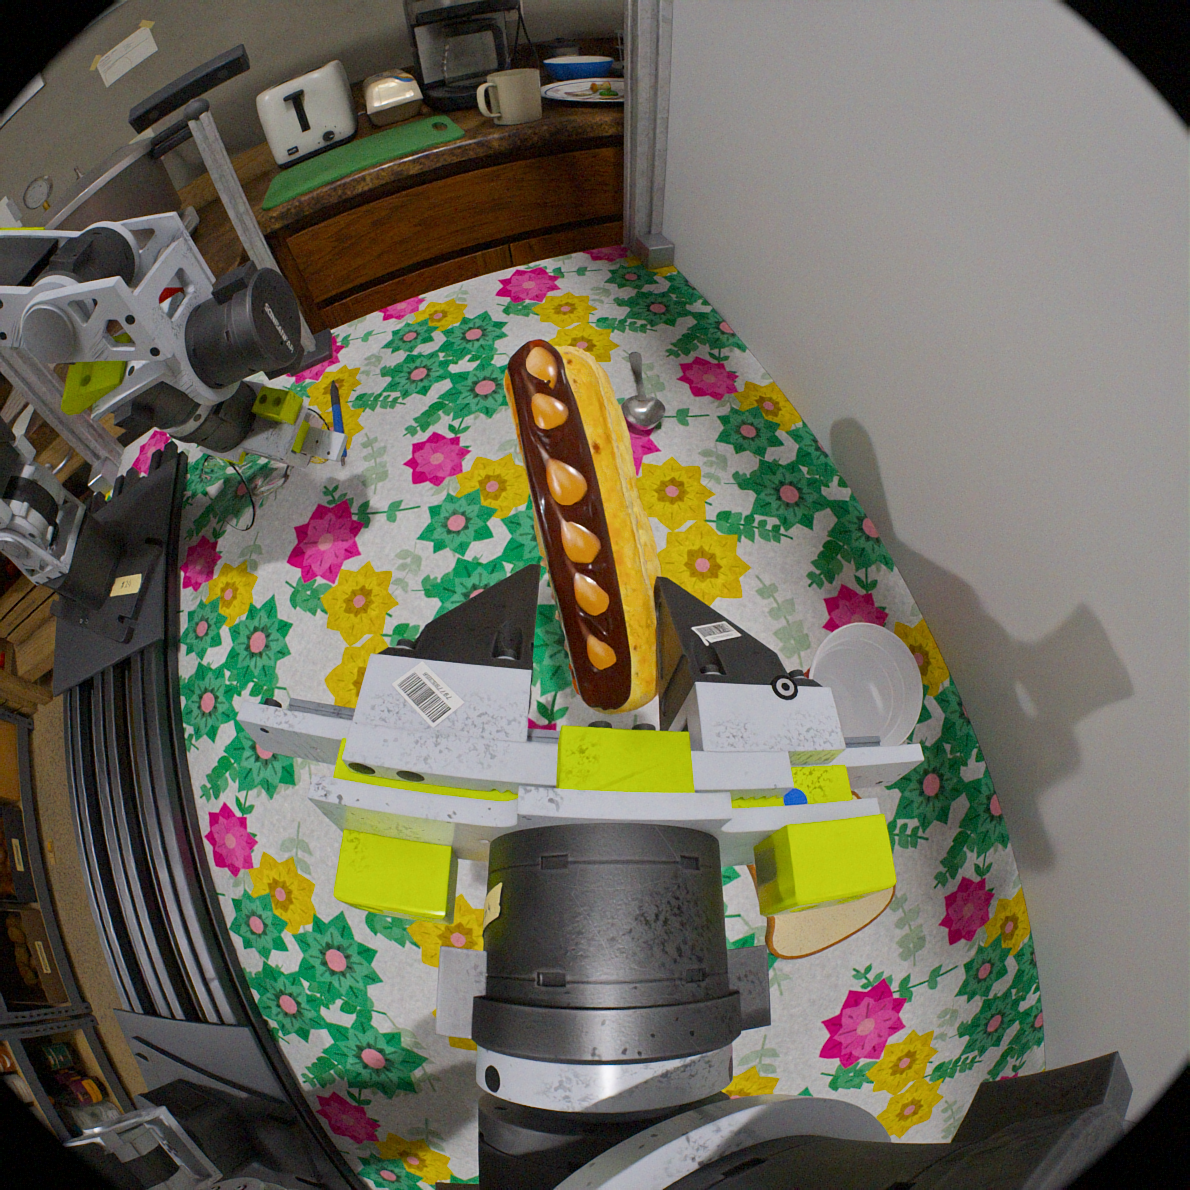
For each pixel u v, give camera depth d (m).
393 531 0.443
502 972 0.084
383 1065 0.264
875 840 0.104
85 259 0.119
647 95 0.370
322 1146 0.203
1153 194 0.057
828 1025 0.271
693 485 0.451
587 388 0.170
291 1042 0.264
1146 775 0.165
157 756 0.324
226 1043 0.221
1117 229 0.094
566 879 0.092
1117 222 0.091
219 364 0.206
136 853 0.294
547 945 0.083
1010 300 0.193
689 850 0.099
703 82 0.317
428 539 0.438
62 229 0.313
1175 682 0.143
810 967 0.295
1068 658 0.237
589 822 0.098
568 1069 0.064
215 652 0.403
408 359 0.530
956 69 0.111
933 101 0.146
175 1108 0.138
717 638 0.157
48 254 0.112
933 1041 0.246
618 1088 0.061
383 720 0.114
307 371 0.538
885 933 0.298
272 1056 0.245
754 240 0.410
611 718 0.377
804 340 0.419
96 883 0.269
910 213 0.228
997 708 0.321
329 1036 0.272
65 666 0.350
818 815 0.112
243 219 0.337
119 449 0.511
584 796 0.099
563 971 0.079
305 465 0.349
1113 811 0.193
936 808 0.334
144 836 0.317
